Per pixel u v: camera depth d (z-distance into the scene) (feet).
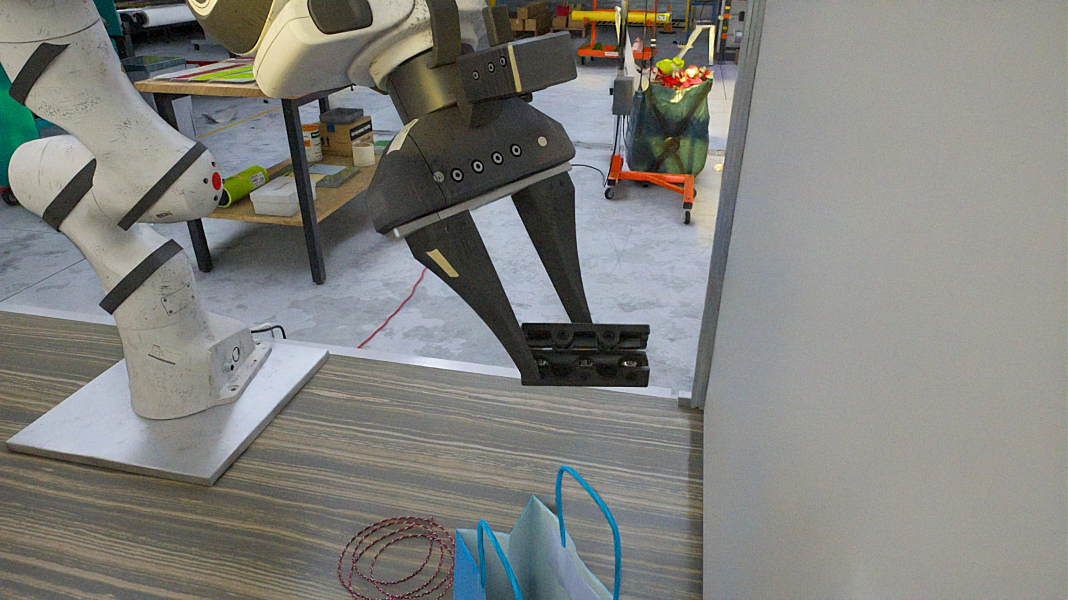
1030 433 0.424
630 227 11.770
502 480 2.865
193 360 3.116
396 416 3.255
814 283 1.103
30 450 2.988
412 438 3.109
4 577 2.420
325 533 2.604
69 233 2.769
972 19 0.584
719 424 2.433
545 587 1.855
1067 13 0.435
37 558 2.495
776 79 1.885
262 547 2.543
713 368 2.983
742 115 2.624
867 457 0.737
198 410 3.188
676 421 3.224
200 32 38.579
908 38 0.754
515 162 1.245
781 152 1.635
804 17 1.509
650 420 3.230
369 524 2.645
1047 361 0.414
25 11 2.217
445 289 9.623
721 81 24.674
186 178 2.676
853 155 0.941
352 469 2.924
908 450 0.622
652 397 3.396
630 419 3.237
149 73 14.902
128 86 2.582
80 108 2.447
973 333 0.517
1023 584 0.414
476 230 1.188
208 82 8.648
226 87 8.434
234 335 3.397
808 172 1.260
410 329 8.613
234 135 17.478
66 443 2.990
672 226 11.815
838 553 0.806
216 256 10.637
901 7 0.793
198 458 2.904
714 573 2.076
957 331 0.546
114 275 2.843
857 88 0.960
